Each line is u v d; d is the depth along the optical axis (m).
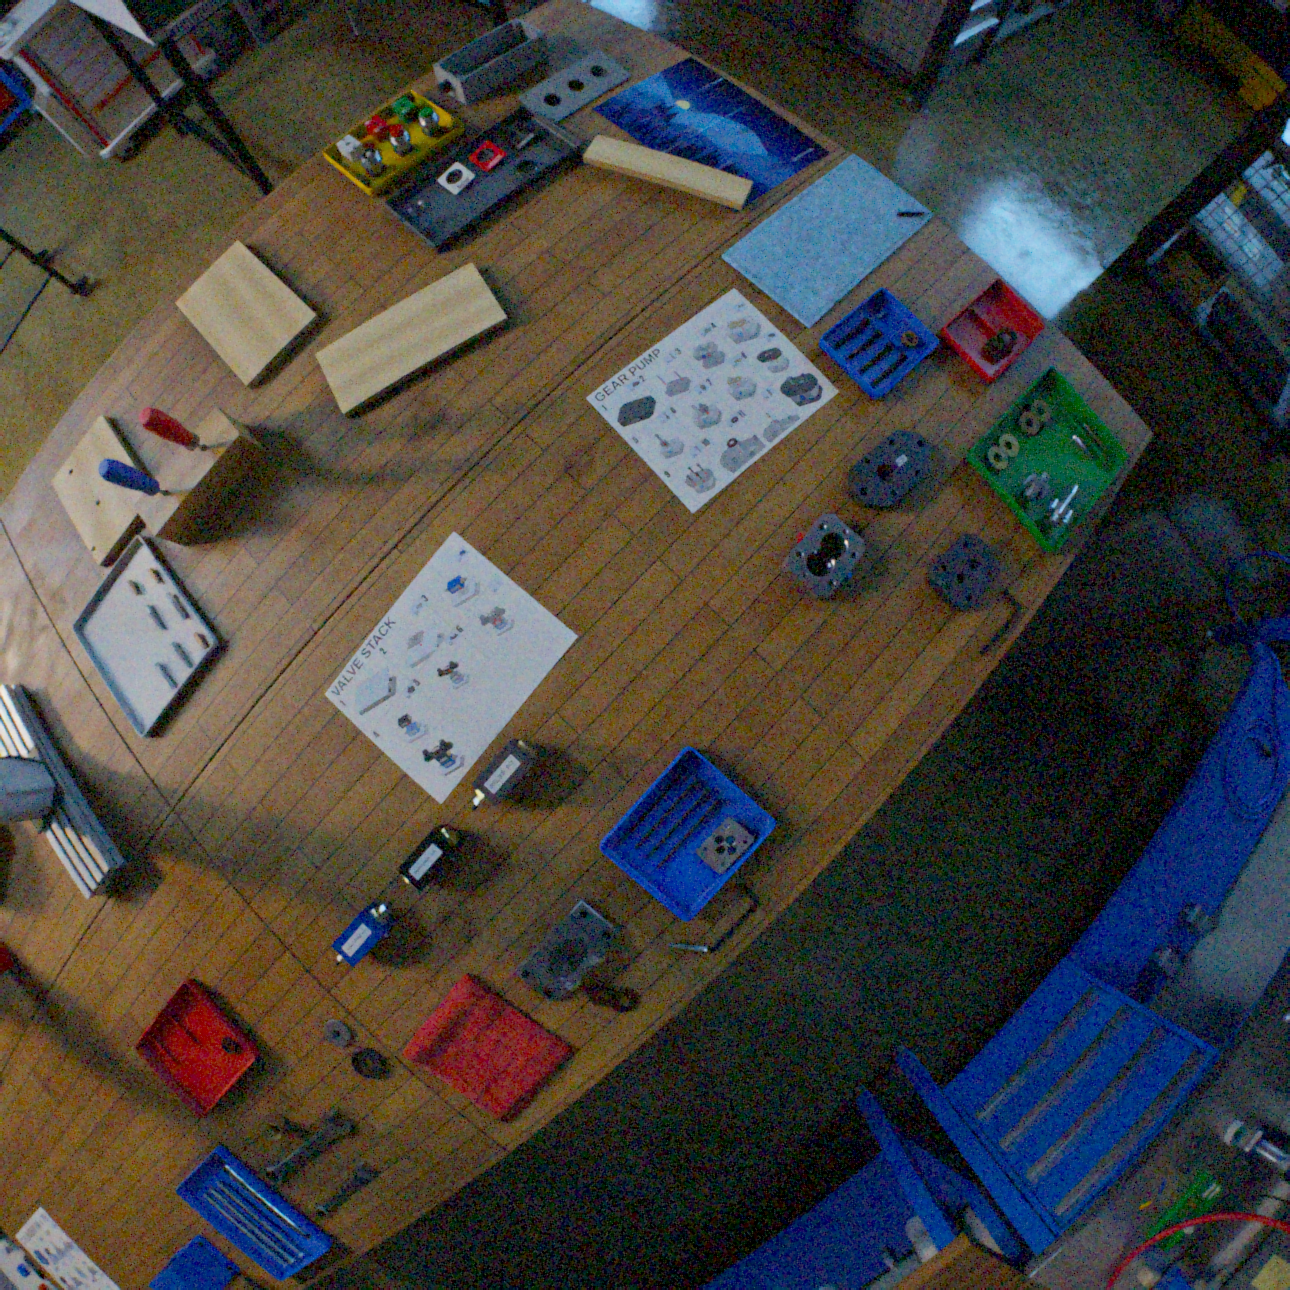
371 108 1.872
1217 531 1.725
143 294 1.813
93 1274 0.681
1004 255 1.807
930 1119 1.571
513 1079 0.740
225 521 0.812
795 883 0.770
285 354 0.832
